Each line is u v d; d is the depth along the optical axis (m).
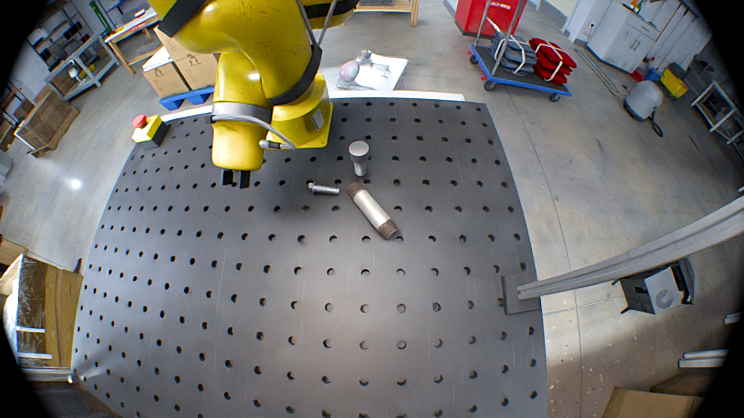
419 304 0.308
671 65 1.781
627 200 1.152
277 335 0.290
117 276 0.314
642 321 0.794
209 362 0.265
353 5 0.222
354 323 0.298
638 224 1.067
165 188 0.402
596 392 0.678
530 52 1.306
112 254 0.334
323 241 0.350
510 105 1.512
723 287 0.716
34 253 0.983
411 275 0.326
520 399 0.237
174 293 0.309
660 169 1.293
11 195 1.383
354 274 0.328
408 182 0.393
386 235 0.331
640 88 1.349
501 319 0.292
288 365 0.272
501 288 0.312
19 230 1.089
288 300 0.312
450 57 1.791
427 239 0.349
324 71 1.688
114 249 0.339
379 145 0.429
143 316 0.286
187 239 0.352
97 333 0.258
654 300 0.602
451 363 0.270
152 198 0.392
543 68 1.388
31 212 1.201
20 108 2.055
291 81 0.208
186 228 0.361
